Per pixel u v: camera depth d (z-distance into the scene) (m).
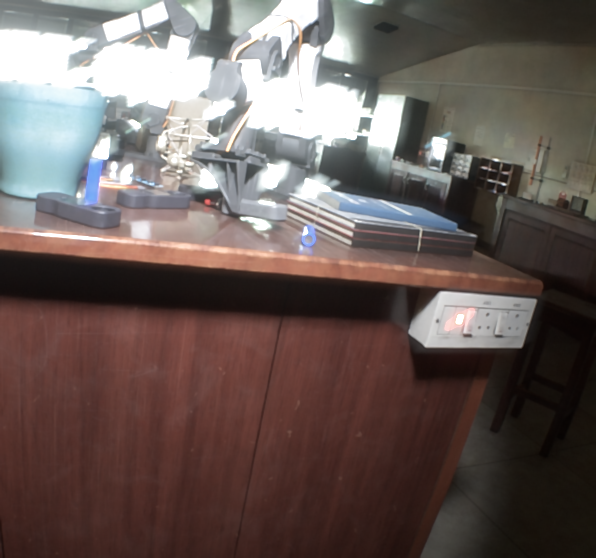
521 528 1.620
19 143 0.662
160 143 1.234
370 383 0.881
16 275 0.621
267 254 0.683
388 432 0.932
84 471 0.735
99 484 0.750
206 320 0.738
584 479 1.974
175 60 1.392
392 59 9.370
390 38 8.330
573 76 6.236
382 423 0.920
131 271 0.678
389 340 0.868
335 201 0.908
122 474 0.760
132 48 9.683
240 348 0.771
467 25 6.959
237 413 0.802
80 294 0.660
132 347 0.708
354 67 10.168
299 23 0.942
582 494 1.863
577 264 3.994
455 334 0.846
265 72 0.850
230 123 0.852
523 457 2.091
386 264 0.758
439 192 7.802
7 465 0.685
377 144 9.539
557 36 6.146
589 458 2.154
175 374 0.745
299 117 1.127
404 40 8.322
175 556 0.846
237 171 0.827
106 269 0.664
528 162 6.841
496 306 0.863
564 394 2.054
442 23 7.221
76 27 9.137
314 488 0.909
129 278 0.679
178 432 0.774
